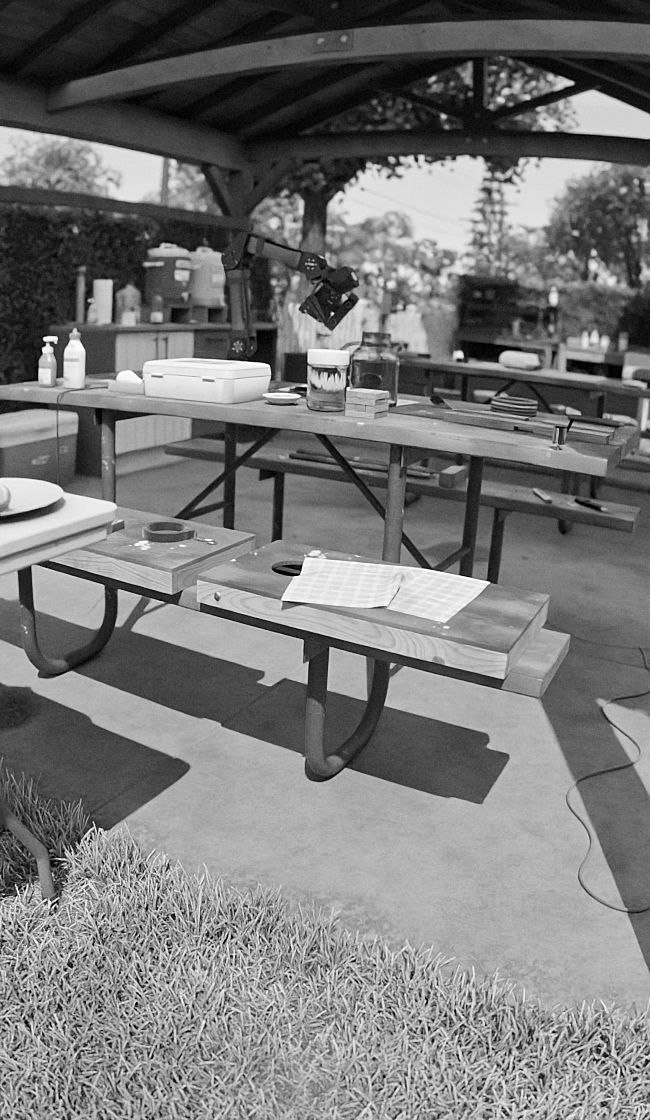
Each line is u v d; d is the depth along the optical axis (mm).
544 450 1593
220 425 5472
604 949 1228
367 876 1449
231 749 1883
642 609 2937
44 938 1215
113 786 1689
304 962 1164
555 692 2241
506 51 2774
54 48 3561
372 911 1350
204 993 1108
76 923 1259
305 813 1646
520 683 1300
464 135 4937
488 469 5523
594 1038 991
